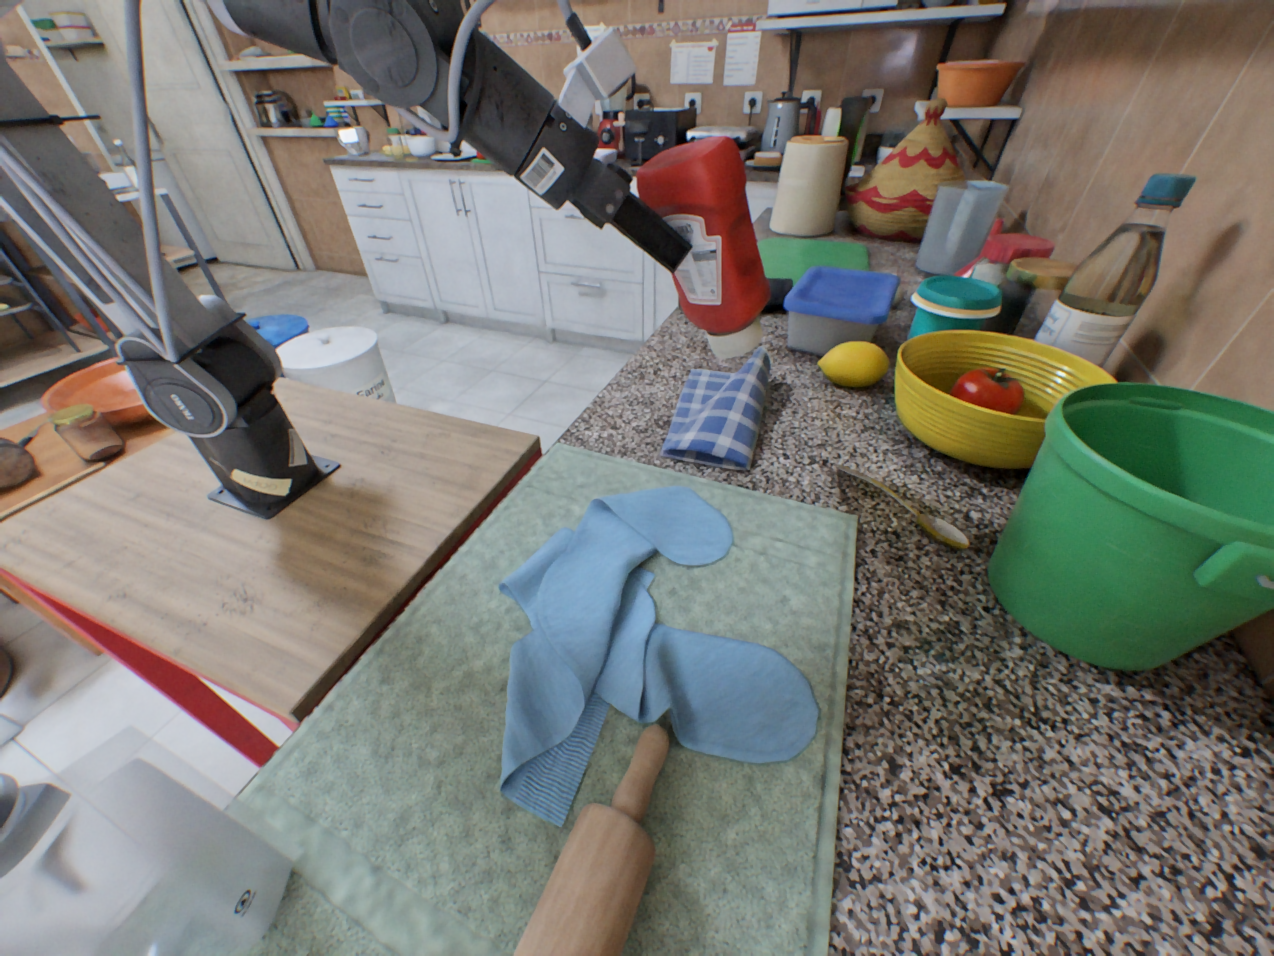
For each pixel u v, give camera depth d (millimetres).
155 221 262
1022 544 336
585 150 323
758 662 330
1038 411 525
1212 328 436
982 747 291
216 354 410
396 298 3088
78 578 412
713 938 227
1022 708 308
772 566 397
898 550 412
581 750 290
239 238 4049
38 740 1149
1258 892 237
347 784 281
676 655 335
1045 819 262
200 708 654
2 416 2326
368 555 424
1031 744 292
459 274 2784
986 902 237
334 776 284
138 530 456
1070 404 335
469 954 225
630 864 220
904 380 488
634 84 2212
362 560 420
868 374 589
